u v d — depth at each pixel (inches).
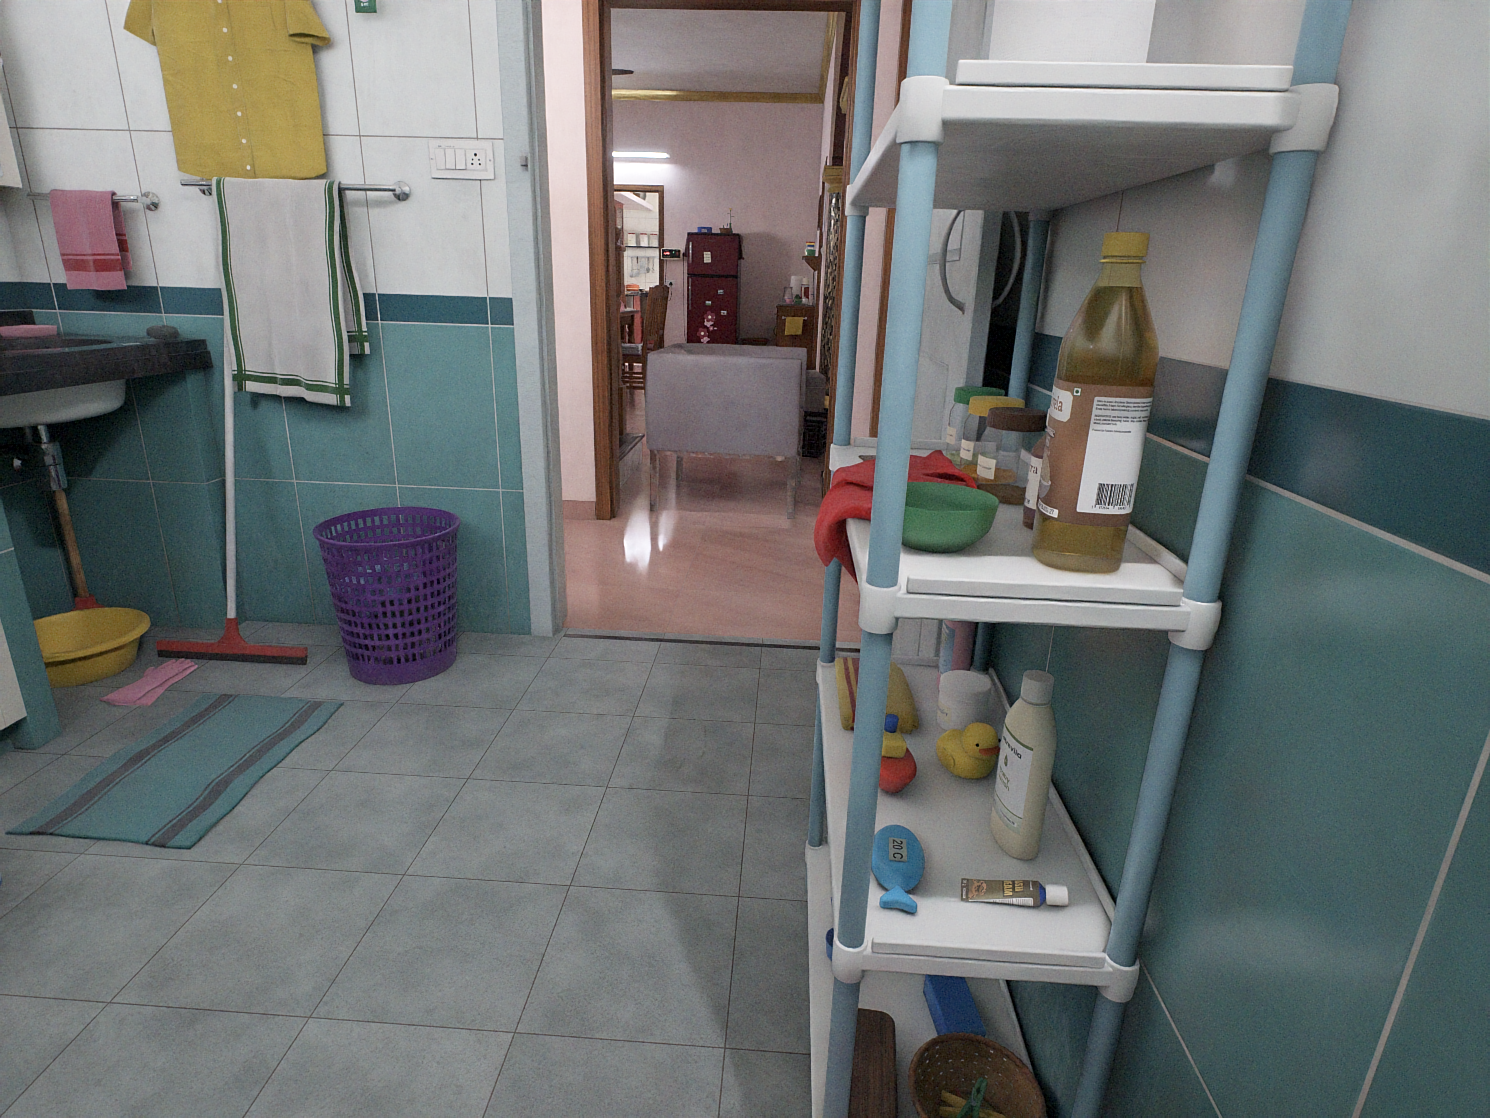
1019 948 28.85
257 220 80.97
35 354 67.88
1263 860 22.33
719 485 171.67
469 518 92.53
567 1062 44.14
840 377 45.75
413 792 66.71
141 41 79.24
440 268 84.22
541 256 84.48
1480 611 15.78
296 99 78.21
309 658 89.18
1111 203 35.35
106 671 83.18
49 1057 43.53
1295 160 20.70
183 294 86.57
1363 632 18.91
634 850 60.72
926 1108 37.66
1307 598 20.97
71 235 82.08
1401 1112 17.14
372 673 83.29
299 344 83.84
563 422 139.51
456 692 82.89
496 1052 44.59
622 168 379.62
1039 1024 39.69
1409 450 17.76
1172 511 28.49
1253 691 23.16
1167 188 30.04
